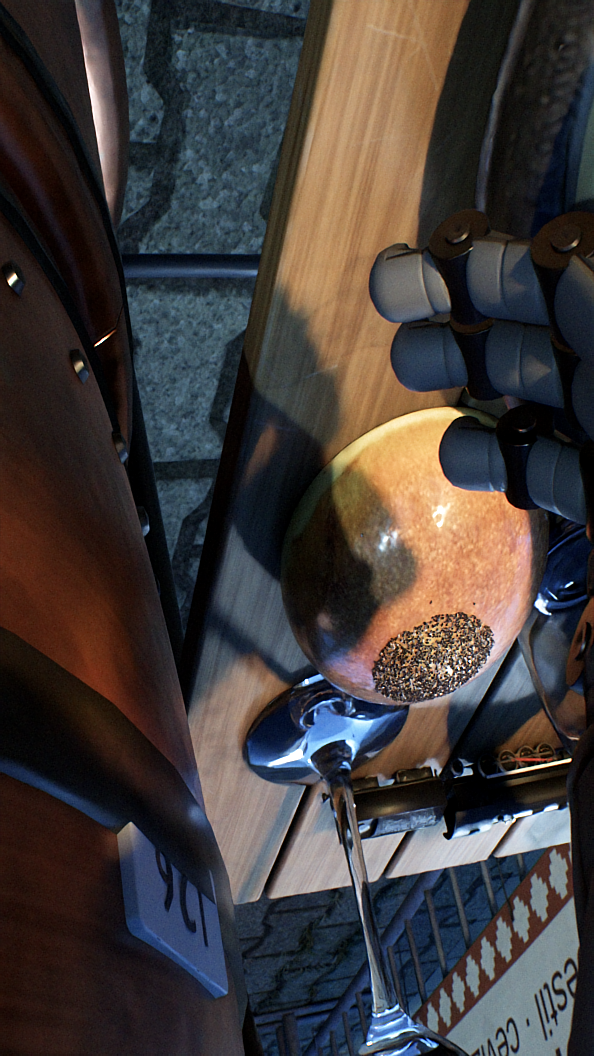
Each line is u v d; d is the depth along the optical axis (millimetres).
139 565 240
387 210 230
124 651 202
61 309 264
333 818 458
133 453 588
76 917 152
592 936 82
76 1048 141
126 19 769
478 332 176
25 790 152
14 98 270
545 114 214
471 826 426
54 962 144
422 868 527
